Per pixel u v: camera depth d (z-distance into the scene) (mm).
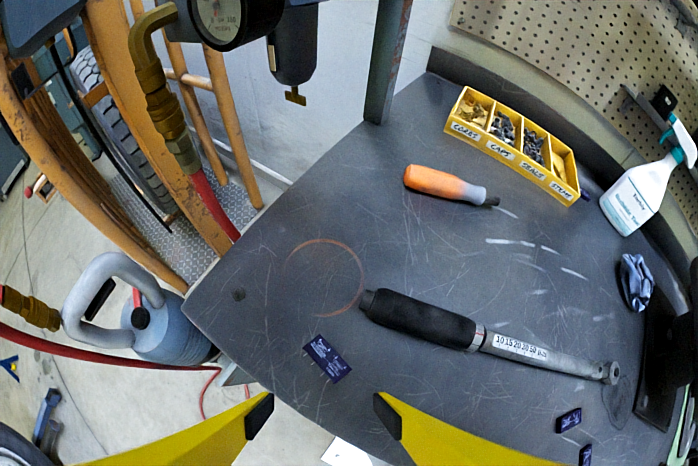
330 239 273
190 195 547
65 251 1094
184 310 223
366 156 337
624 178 276
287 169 1260
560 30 248
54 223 1182
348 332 229
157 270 859
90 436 598
